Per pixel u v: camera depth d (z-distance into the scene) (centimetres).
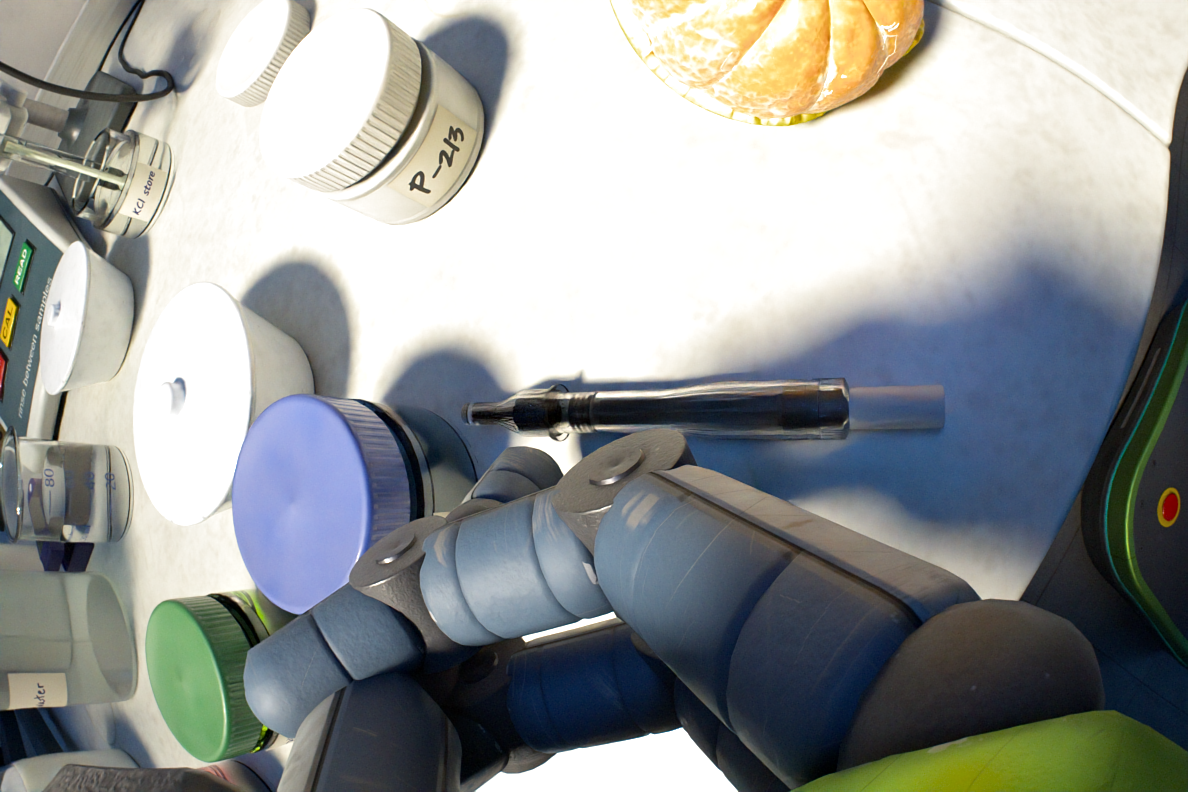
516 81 19.1
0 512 40.8
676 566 5.3
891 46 11.5
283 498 15.1
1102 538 65.1
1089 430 11.5
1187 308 57.5
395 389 19.8
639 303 16.5
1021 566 11.9
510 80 19.2
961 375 12.9
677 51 12.0
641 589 5.7
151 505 26.1
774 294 15.0
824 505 14.0
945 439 13.0
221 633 16.8
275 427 15.5
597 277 17.1
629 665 8.0
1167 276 73.8
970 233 13.1
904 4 10.6
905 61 14.0
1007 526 12.1
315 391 21.5
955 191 13.3
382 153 16.6
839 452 14.0
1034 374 12.2
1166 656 65.1
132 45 37.7
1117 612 73.5
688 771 14.5
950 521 12.7
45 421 31.7
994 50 12.9
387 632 7.8
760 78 11.8
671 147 16.6
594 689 8.1
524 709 8.4
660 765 14.9
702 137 16.2
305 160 16.2
